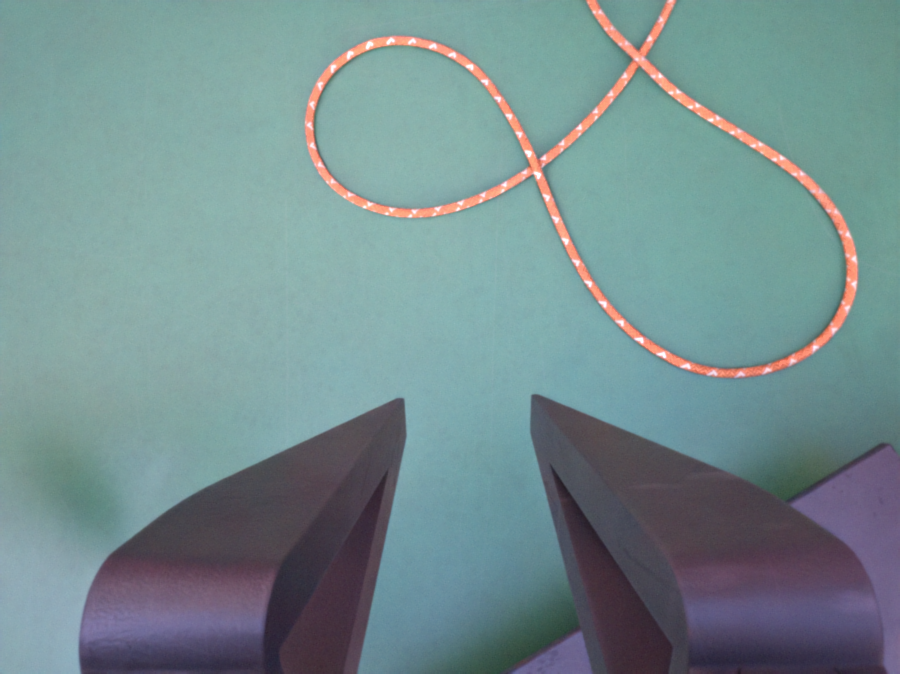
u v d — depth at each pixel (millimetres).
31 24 395
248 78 374
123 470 342
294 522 81
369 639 315
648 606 77
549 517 316
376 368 338
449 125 356
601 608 105
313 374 340
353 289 346
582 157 346
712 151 339
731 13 351
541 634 308
